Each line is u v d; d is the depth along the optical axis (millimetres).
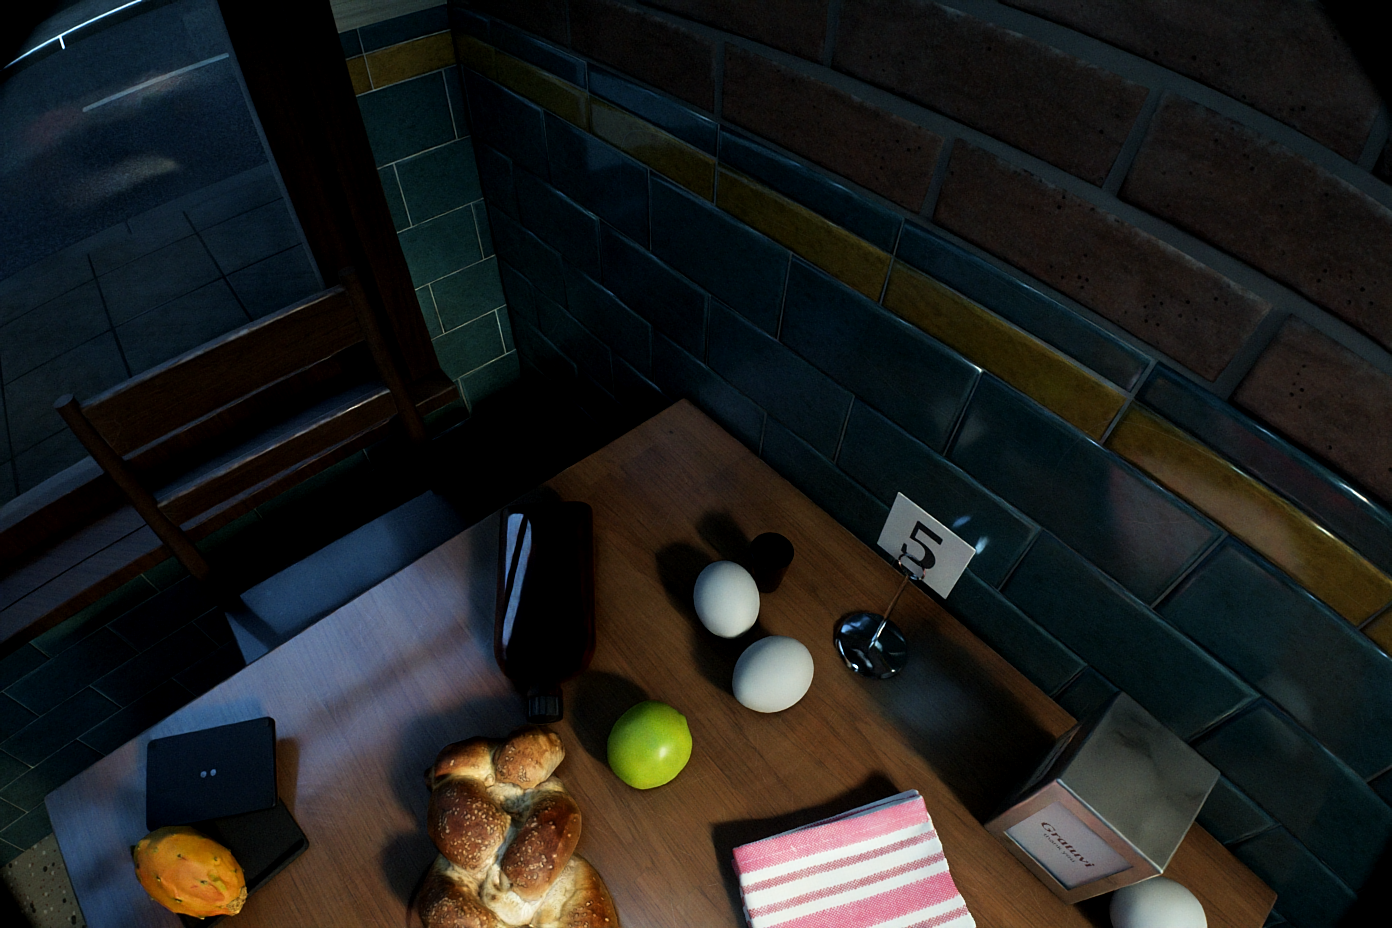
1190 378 401
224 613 988
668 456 815
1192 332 384
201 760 552
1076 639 580
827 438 710
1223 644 465
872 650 653
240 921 498
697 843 554
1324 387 336
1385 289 289
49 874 1104
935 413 578
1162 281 384
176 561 1049
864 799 577
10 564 916
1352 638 383
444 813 502
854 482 714
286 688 625
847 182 529
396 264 1018
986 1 377
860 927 505
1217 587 449
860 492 713
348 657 648
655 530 748
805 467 766
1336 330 322
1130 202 376
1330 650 399
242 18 750
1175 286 379
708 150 623
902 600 699
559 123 787
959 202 462
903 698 634
